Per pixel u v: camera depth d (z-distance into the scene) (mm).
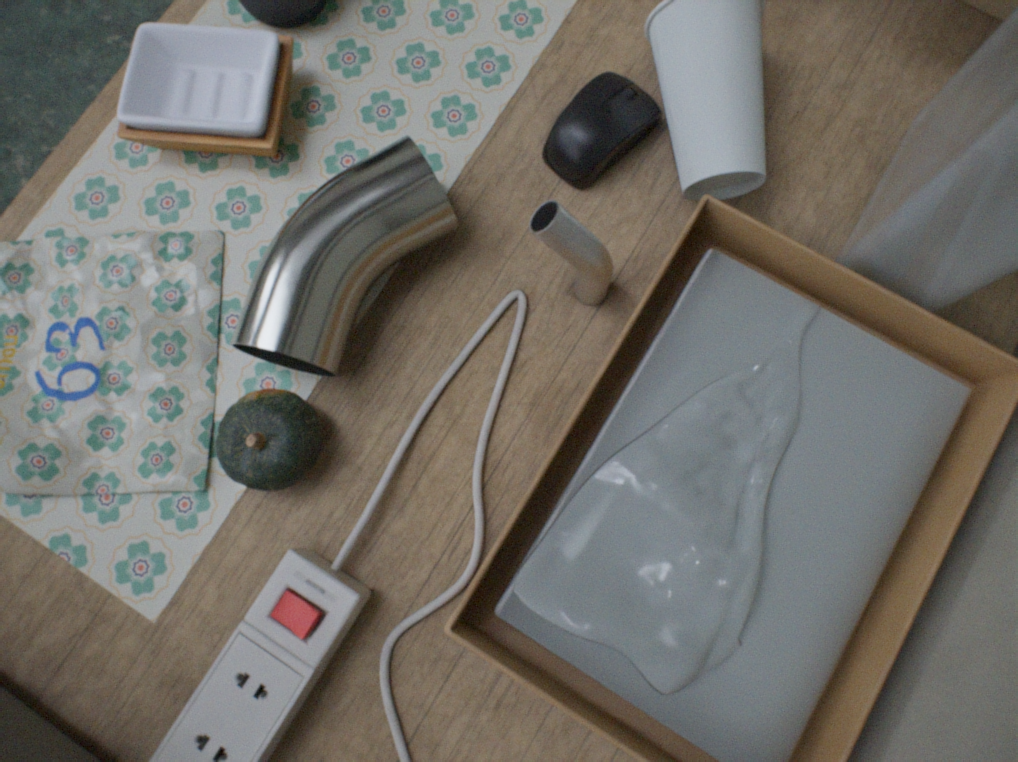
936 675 418
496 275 545
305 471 492
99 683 490
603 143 528
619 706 474
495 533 504
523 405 523
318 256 472
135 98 537
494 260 548
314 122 577
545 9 593
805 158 559
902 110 566
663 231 549
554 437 518
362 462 518
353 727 480
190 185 568
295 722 481
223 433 478
